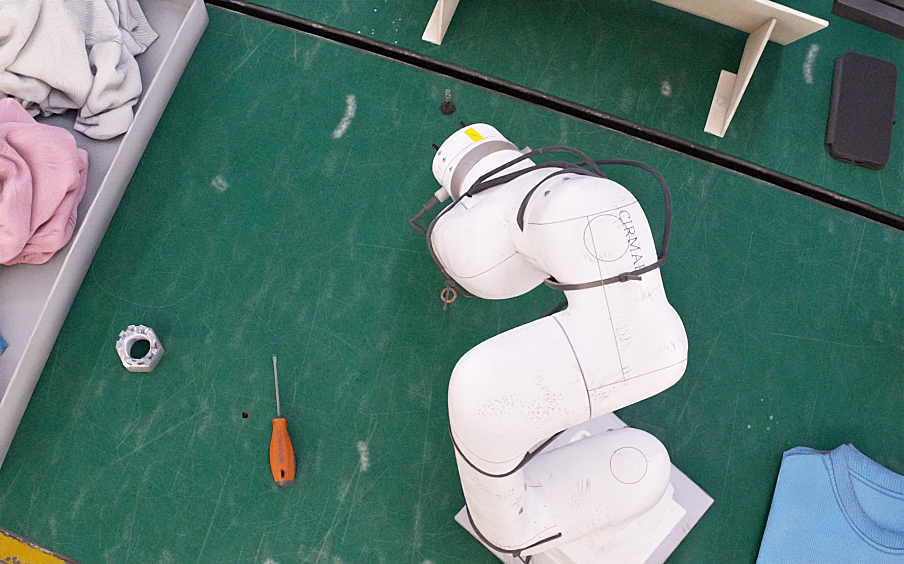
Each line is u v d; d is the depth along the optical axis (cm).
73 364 130.3
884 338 131.6
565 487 96.6
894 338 131.6
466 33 143.7
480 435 81.7
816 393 129.5
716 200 136.9
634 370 81.2
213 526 124.7
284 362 130.5
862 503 122.5
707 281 133.7
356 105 140.5
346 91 141.1
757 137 139.5
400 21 144.3
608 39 143.6
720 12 131.3
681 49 143.3
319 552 123.9
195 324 131.8
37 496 125.4
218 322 131.9
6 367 129.7
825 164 138.5
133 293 133.0
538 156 138.5
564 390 80.4
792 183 138.2
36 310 131.8
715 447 127.6
